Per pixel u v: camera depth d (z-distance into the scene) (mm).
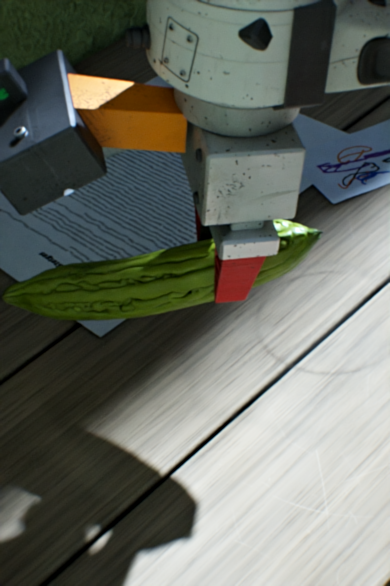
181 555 537
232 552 535
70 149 453
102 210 771
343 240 715
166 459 586
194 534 546
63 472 587
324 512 547
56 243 744
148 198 776
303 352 640
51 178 462
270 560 529
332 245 713
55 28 931
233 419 611
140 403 621
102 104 468
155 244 731
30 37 914
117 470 584
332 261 700
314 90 442
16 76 471
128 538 548
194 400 618
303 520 545
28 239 751
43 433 611
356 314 658
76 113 460
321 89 442
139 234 742
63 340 670
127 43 455
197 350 650
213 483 569
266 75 433
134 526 554
